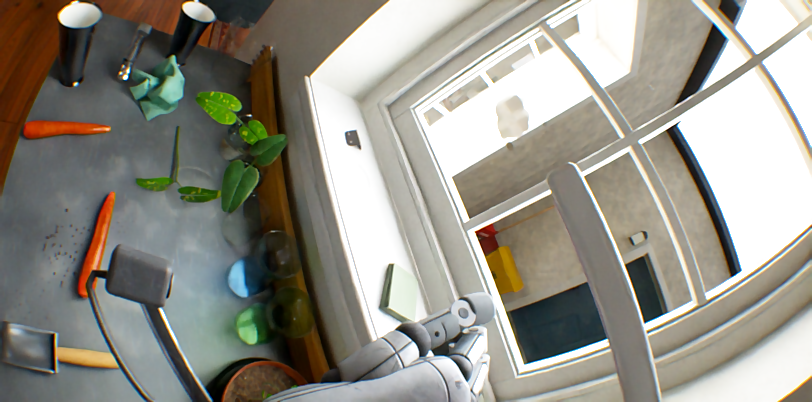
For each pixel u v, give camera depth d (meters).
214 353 0.353
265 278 0.494
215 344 0.362
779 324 0.155
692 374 0.243
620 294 0.113
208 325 0.369
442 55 0.571
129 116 0.374
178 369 0.081
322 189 0.476
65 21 0.189
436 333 0.169
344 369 0.135
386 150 0.632
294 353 0.450
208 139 0.514
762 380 0.119
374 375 0.131
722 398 0.158
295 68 0.620
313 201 0.484
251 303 0.448
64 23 0.189
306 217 0.519
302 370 0.434
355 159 0.566
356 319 0.404
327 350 0.457
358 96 0.685
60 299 0.193
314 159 0.499
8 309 0.114
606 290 0.118
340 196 0.479
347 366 0.136
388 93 0.648
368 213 0.518
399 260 0.525
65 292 0.203
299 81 0.598
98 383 0.190
